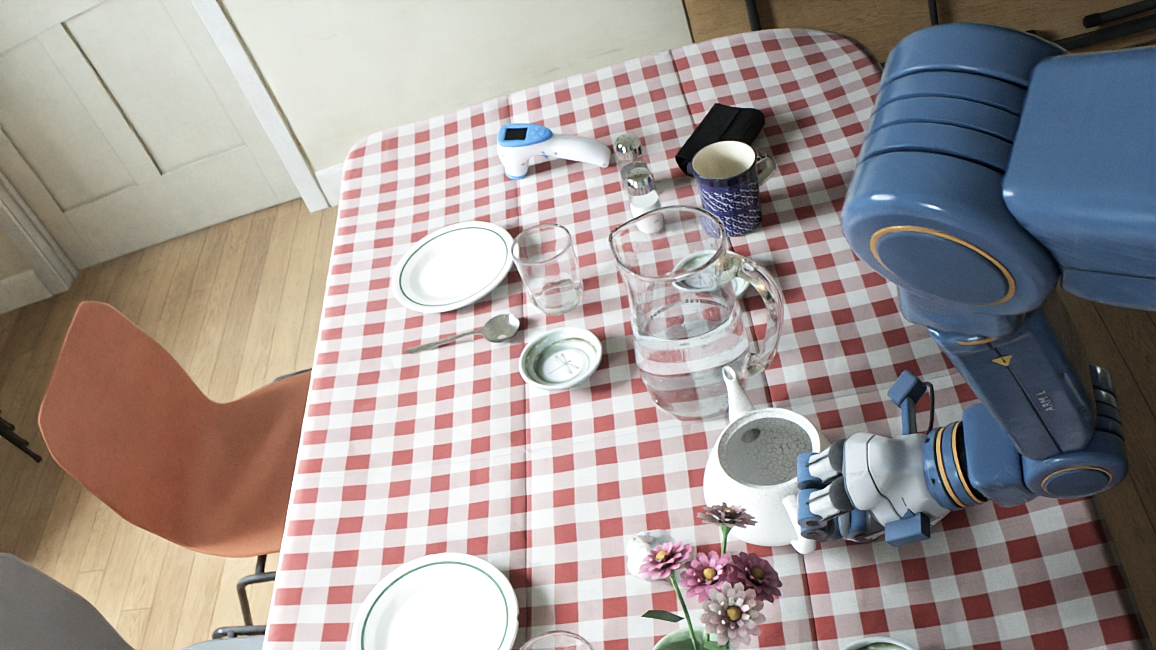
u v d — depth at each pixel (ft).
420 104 8.239
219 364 8.687
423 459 3.566
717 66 3.974
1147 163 0.751
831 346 2.885
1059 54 0.870
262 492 5.305
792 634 2.446
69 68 9.013
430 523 3.373
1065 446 1.464
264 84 8.436
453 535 3.291
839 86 3.495
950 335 1.307
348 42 7.919
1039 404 1.377
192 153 9.583
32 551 8.448
